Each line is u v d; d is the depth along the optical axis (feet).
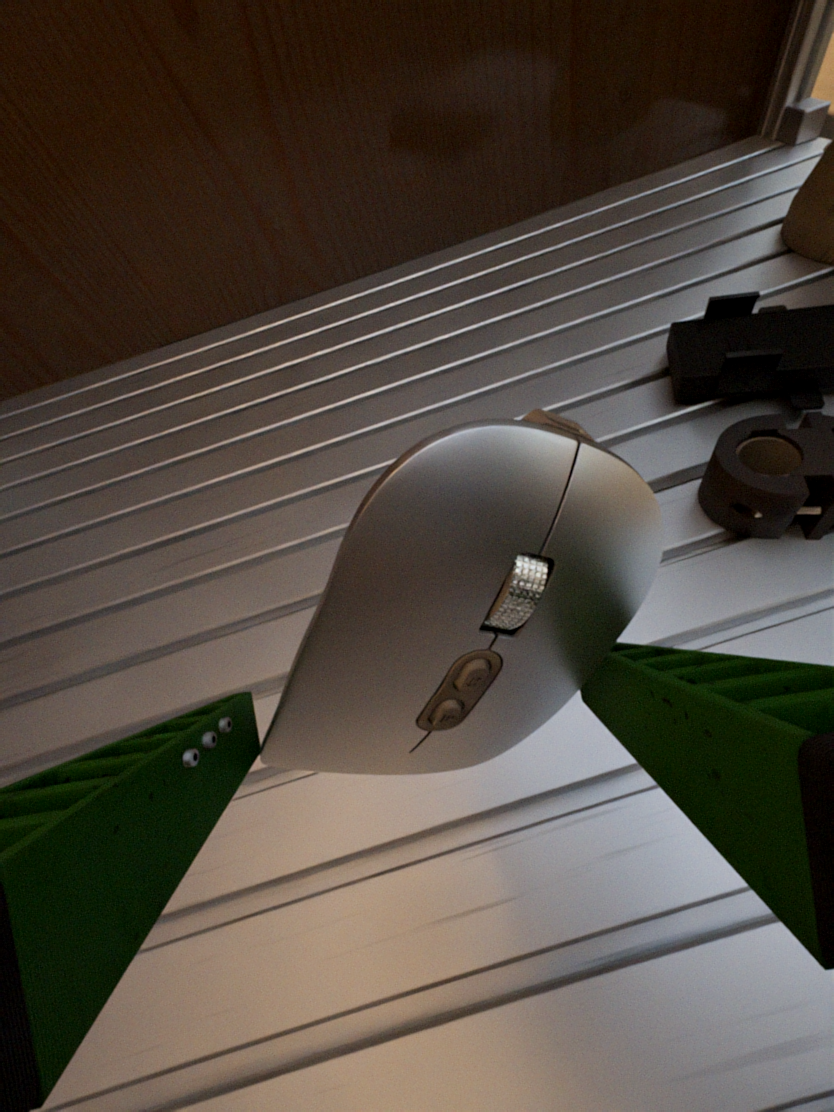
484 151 1.548
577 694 0.703
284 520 1.063
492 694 0.267
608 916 0.550
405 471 0.191
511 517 0.204
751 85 1.592
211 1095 0.537
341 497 1.067
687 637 0.736
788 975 0.494
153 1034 0.578
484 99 1.451
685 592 0.760
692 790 0.214
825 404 0.923
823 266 1.179
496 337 1.313
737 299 0.996
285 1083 0.528
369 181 1.535
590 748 0.656
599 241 1.506
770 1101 0.451
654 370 1.090
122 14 1.173
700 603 0.744
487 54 1.378
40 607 1.066
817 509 0.728
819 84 8.587
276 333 1.620
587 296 1.334
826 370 0.888
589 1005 0.512
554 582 0.226
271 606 0.926
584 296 1.338
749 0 1.432
